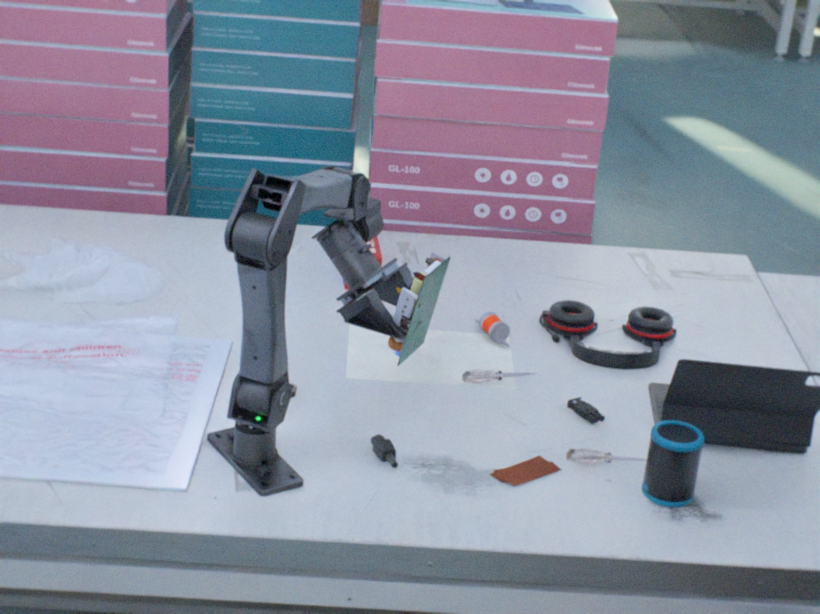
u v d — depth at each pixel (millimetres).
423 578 2182
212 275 2913
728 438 2440
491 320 2741
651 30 7951
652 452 2254
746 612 2195
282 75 3456
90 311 2727
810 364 2759
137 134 3455
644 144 6174
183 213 3823
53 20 3340
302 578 2163
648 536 2192
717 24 8190
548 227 3472
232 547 2122
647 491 2279
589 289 2993
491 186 3436
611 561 2137
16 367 2427
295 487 2234
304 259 3018
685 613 2195
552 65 3311
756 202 5641
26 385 2400
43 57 3373
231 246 2128
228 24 3403
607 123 6396
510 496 2263
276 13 3391
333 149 3532
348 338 2708
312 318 2772
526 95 3337
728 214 5500
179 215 3729
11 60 3377
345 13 3393
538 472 2325
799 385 2344
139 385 2415
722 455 2426
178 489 2201
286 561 2132
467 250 3128
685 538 2195
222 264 2964
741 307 2970
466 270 3032
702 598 2190
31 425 2330
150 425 2354
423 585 2170
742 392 2379
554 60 3306
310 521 2159
